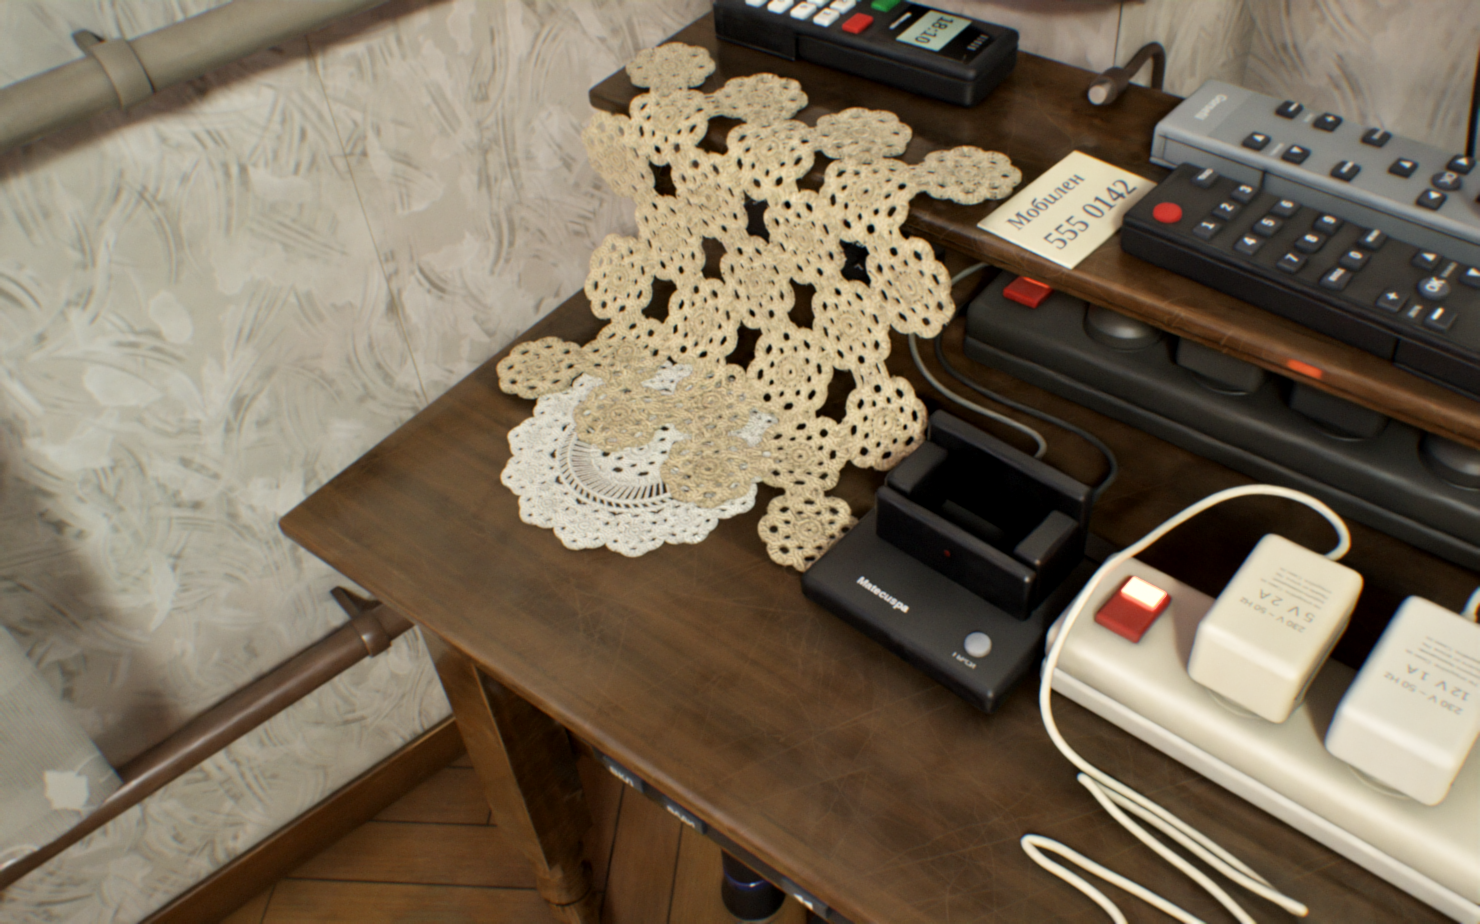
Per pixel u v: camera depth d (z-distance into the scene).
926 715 0.554
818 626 0.590
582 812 0.868
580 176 0.955
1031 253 0.583
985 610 0.568
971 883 0.501
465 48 0.841
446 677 0.748
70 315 0.762
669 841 1.131
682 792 0.537
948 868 0.506
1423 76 0.707
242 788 1.049
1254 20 0.767
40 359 0.764
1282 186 0.587
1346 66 0.739
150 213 0.762
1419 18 0.693
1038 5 0.715
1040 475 0.562
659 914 1.086
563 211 0.962
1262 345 0.535
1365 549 0.603
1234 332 0.540
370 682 1.083
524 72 0.879
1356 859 0.494
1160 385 0.637
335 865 1.134
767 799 0.531
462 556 0.632
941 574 0.584
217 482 0.886
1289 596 0.494
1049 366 0.673
